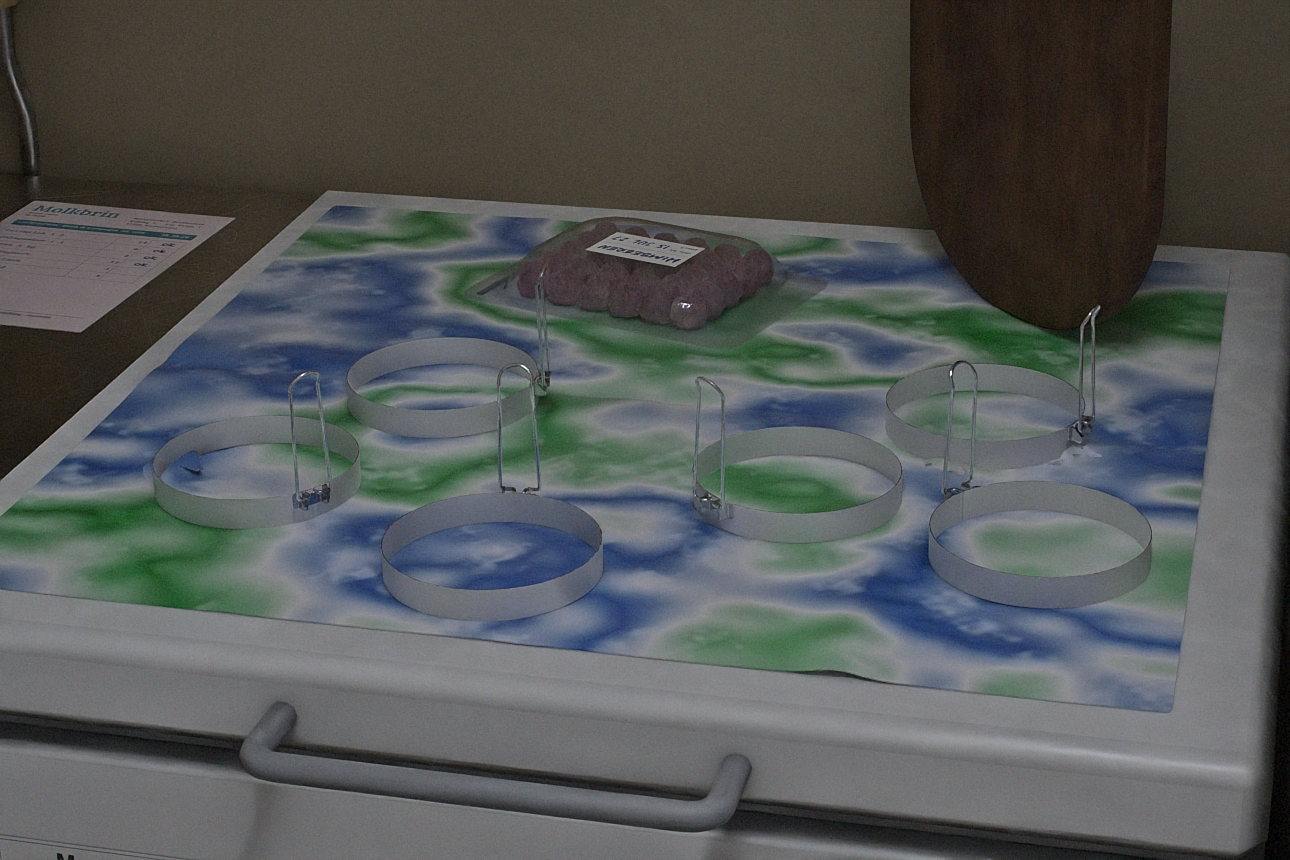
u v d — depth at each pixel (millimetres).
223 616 1147
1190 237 1649
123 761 1158
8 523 1236
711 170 1711
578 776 1097
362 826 1137
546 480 1268
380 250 1579
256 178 1795
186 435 1293
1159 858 1064
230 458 1300
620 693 1083
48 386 1445
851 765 1059
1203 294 1486
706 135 1702
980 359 1399
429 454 1301
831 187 1695
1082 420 1285
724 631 1124
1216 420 1324
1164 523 1214
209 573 1183
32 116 1796
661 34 1682
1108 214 1360
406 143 1757
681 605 1147
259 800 1146
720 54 1677
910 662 1096
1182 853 1050
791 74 1671
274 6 1741
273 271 1548
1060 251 1404
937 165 1491
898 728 1055
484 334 1448
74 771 1165
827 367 1396
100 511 1246
